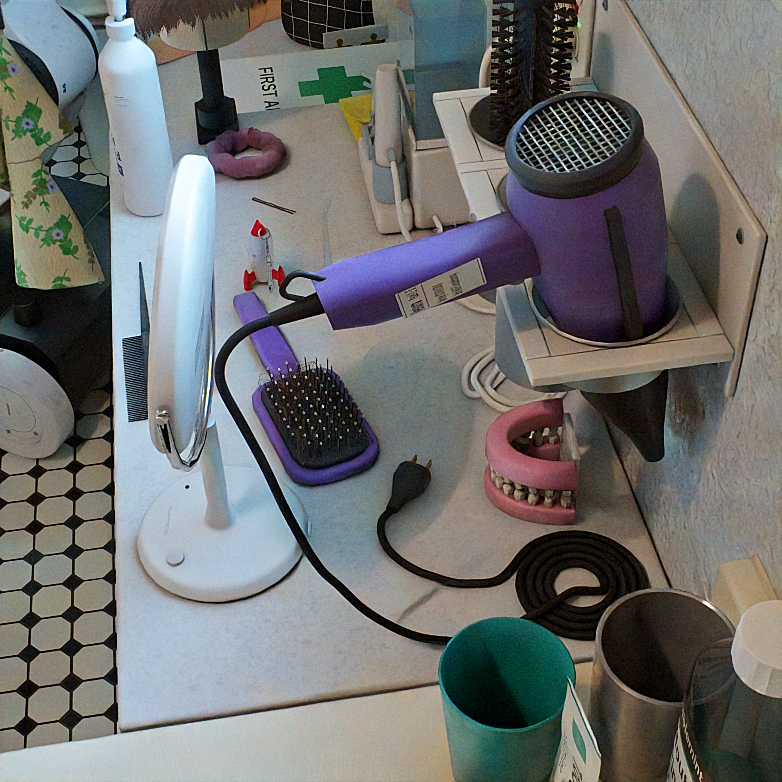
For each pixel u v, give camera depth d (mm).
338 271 725
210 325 954
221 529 988
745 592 774
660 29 841
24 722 1829
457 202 1263
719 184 758
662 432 855
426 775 786
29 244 1613
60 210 1608
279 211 1313
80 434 2228
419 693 823
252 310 1184
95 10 2408
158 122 1251
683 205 823
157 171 1279
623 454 1060
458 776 763
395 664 926
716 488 849
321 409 1086
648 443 854
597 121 717
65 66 1957
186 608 965
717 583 802
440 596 968
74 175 2778
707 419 849
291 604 966
